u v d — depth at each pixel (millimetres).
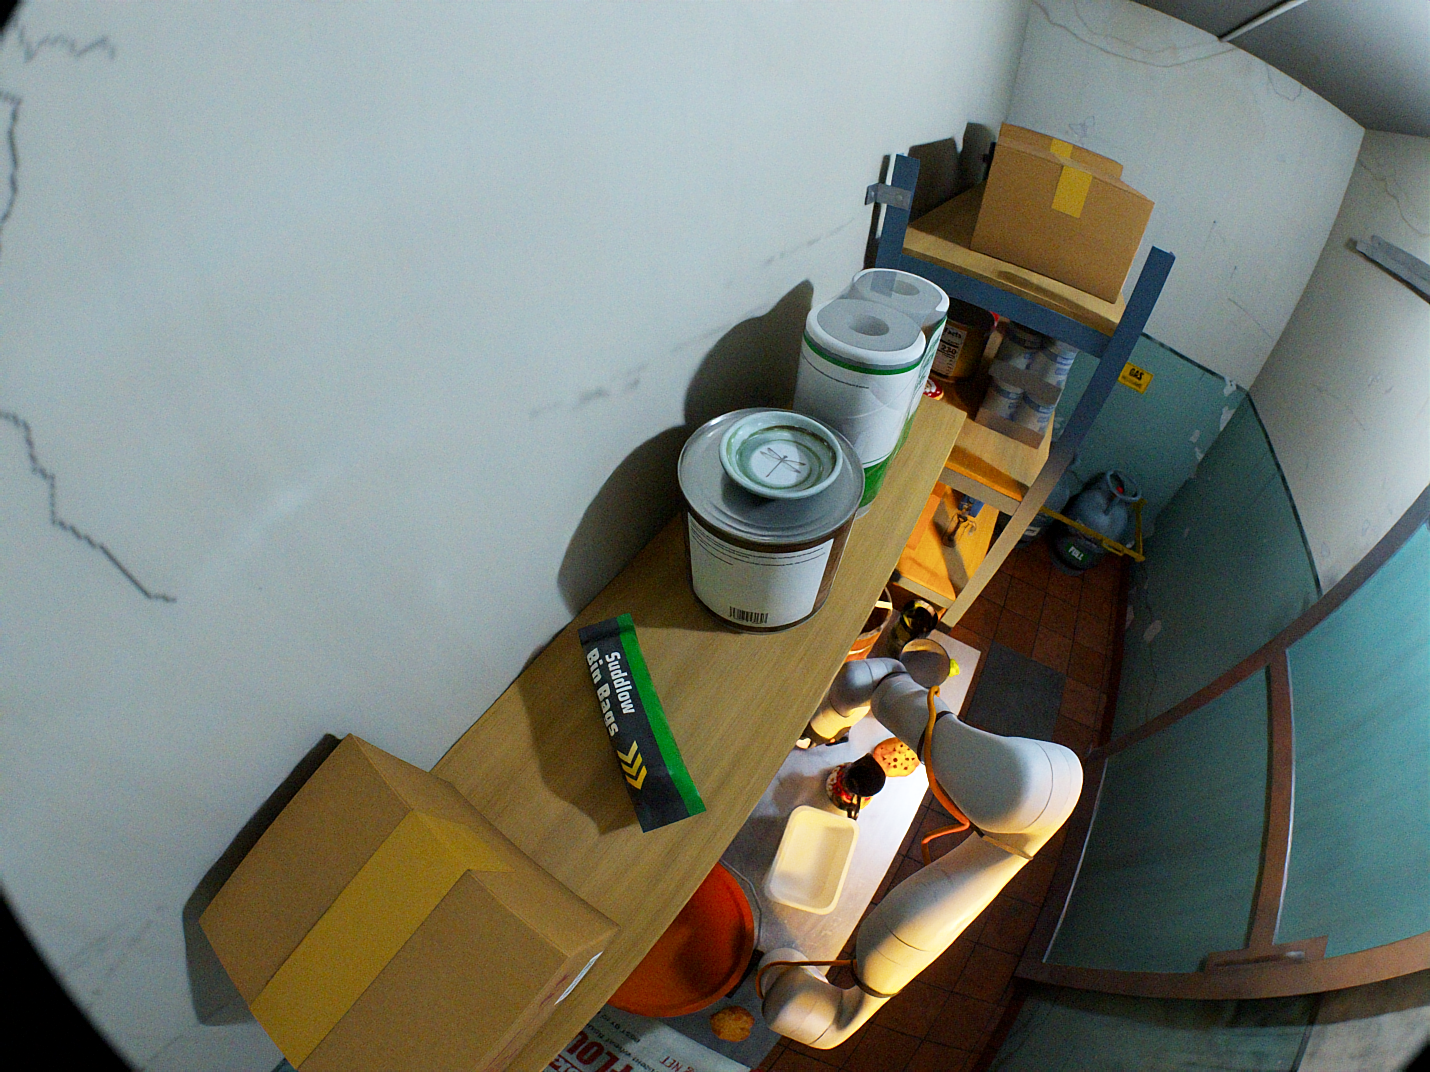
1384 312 642
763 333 551
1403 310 551
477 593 315
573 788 330
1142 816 1021
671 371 426
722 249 409
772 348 590
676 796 314
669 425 462
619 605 461
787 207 469
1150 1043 334
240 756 145
